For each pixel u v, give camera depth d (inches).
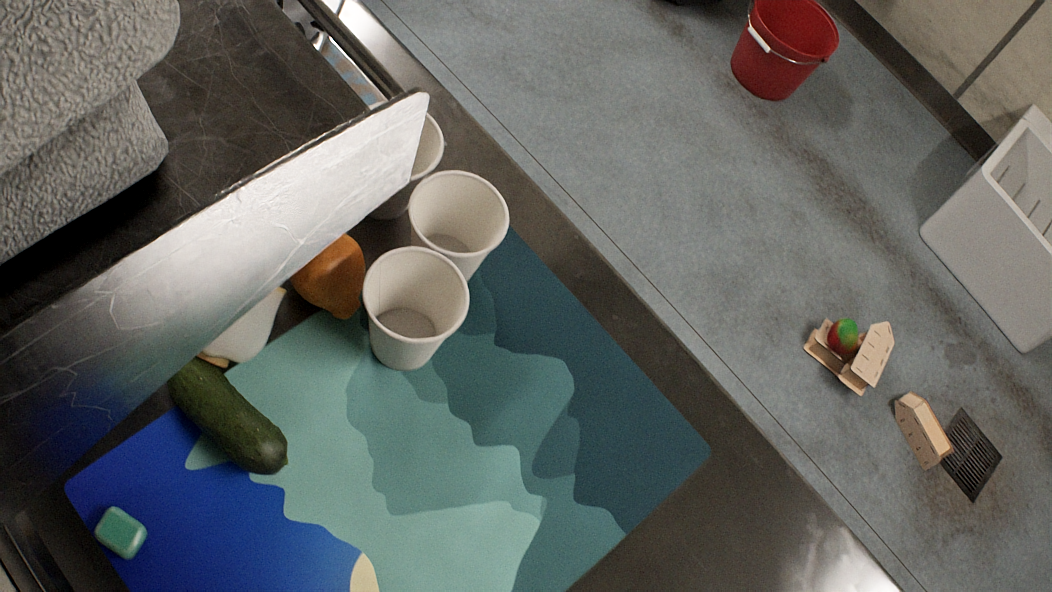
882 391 82.16
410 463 30.48
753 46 91.64
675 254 83.17
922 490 78.11
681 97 93.06
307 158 12.07
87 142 11.47
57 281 11.94
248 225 12.30
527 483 31.23
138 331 12.18
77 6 9.89
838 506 75.11
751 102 95.65
